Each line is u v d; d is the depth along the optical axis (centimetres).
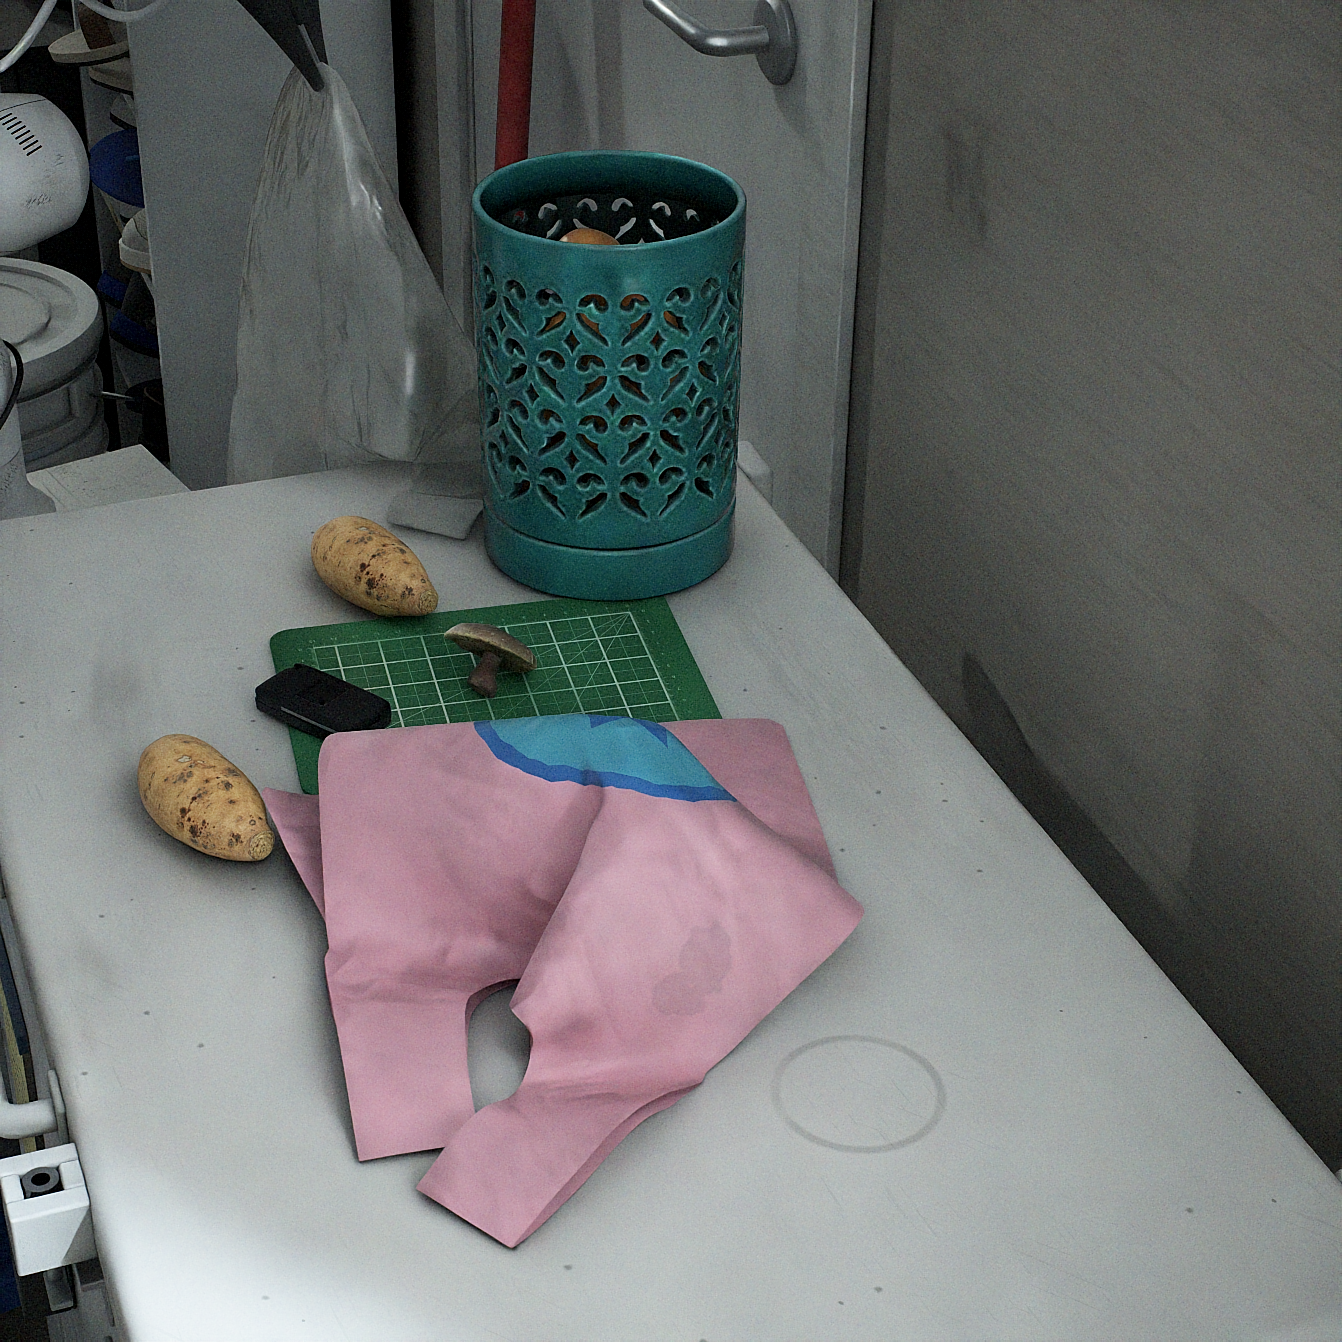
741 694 149.1
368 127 275.9
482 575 160.1
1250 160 126.7
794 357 183.9
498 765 124.4
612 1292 109.5
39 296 286.0
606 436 150.9
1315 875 132.6
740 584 159.7
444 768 125.8
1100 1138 118.0
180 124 268.4
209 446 288.4
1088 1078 121.5
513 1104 117.0
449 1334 107.3
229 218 275.6
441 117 262.8
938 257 161.8
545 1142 114.5
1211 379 133.7
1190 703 141.7
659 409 150.7
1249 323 129.3
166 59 264.4
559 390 149.9
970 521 164.1
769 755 142.6
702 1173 115.6
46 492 209.1
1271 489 130.1
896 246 167.4
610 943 118.6
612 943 118.7
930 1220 113.4
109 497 208.5
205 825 131.6
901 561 175.6
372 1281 109.7
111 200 300.9
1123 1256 111.8
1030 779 162.5
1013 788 165.1
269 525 164.9
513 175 156.0
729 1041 121.9
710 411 153.2
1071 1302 109.5
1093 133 140.7
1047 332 149.8
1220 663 137.9
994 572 162.1
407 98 279.6
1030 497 155.6
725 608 157.2
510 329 149.8
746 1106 119.4
